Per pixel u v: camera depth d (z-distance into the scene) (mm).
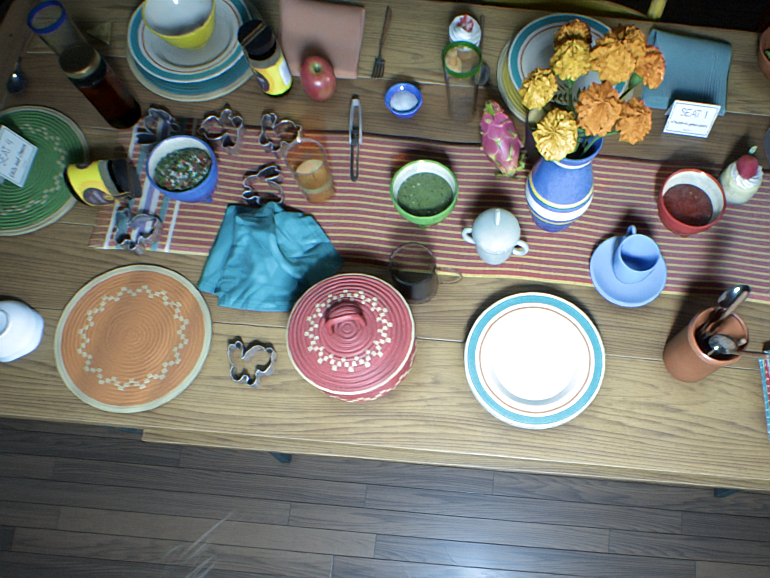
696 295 870
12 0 1823
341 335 730
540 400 812
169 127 898
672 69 941
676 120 906
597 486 1568
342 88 924
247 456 1554
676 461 822
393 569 1510
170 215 869
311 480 1547
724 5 1888
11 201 863
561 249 877
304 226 855
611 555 1534
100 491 1524
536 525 1543
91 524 1507
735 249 887
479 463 1116
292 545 1513
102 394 811
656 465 820
